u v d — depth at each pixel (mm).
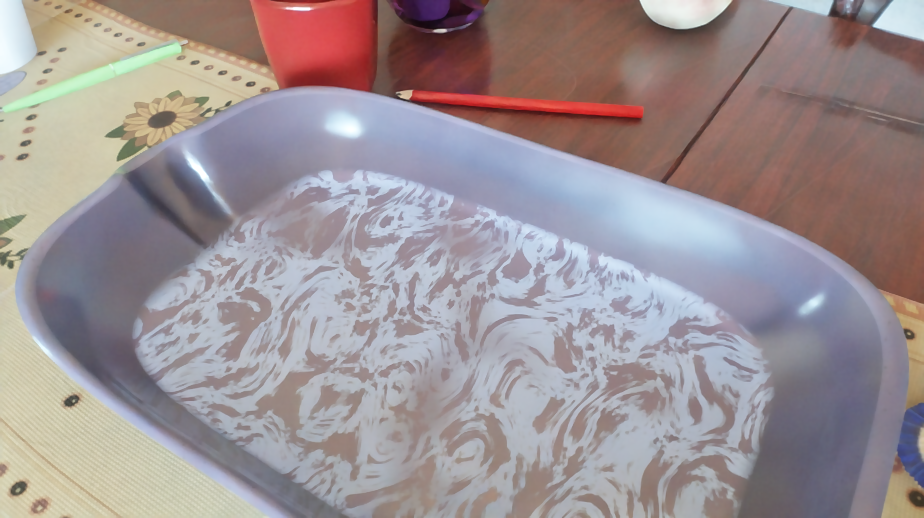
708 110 491
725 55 542
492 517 279
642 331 342
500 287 364
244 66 539
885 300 297
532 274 370
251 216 404
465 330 344
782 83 513
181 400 318
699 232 349
